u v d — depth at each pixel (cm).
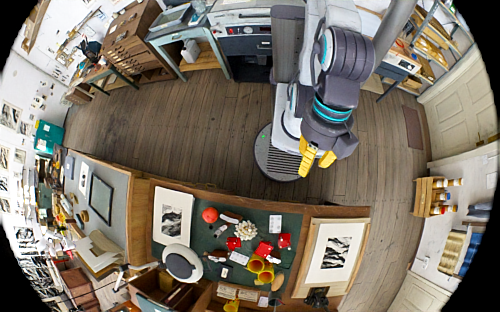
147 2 98.3
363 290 101.0
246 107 174.9
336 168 145.2
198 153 172.8
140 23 105.0
